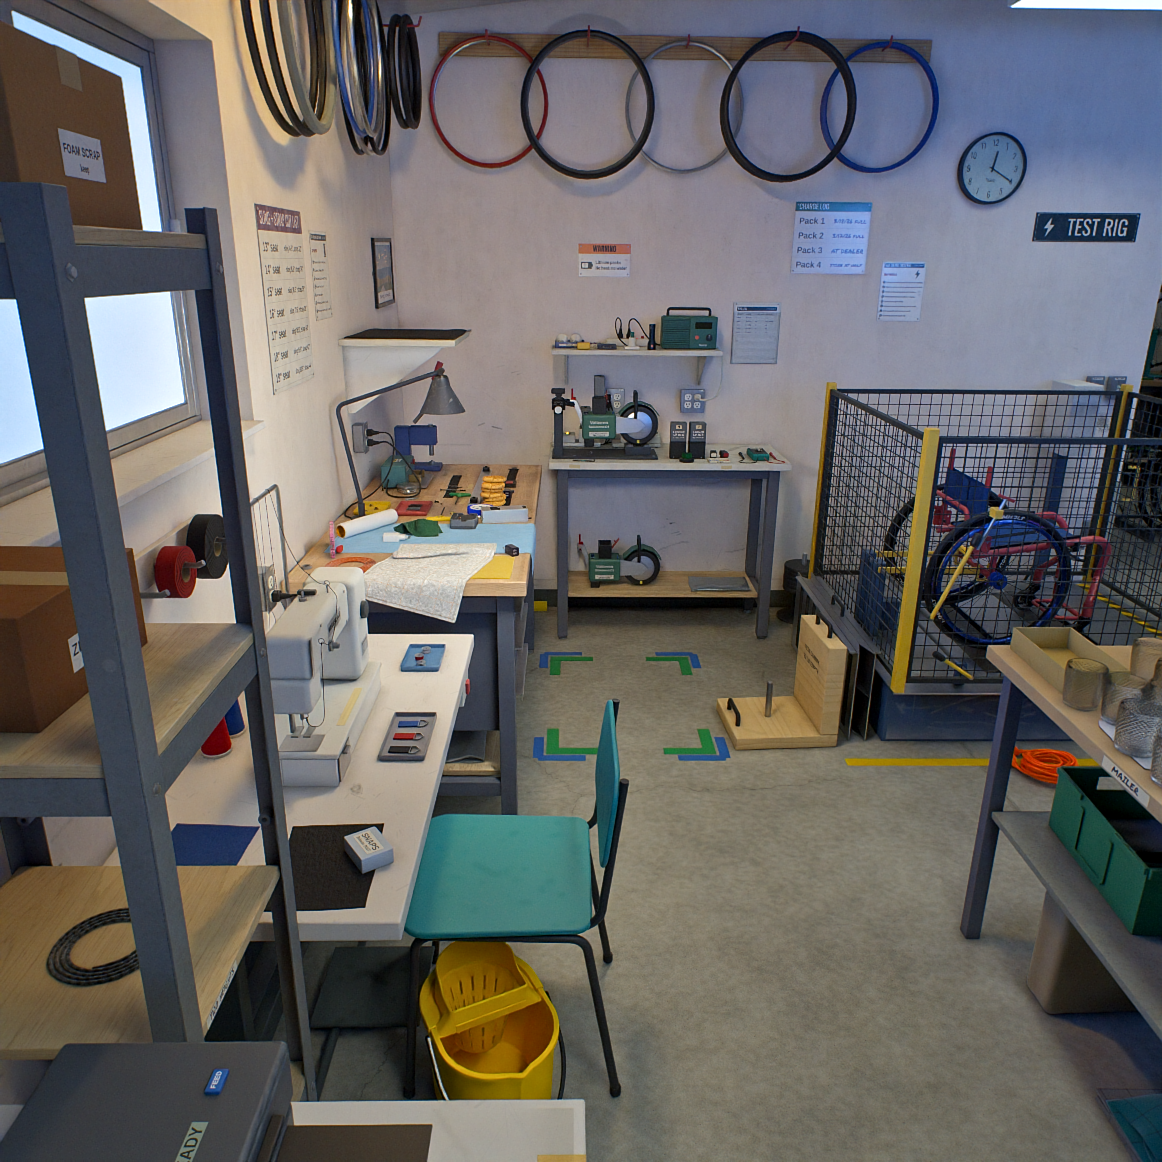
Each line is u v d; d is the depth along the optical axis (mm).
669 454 4277
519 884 2035
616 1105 2019
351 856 1614
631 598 4916
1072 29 4072
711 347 4299
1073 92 4154
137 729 886
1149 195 4303
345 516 3239
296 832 1695
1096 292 4442
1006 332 4496
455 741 3069
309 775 1834
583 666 4202
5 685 936
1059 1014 2279
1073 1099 2047
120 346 1977
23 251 738
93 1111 803
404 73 3523
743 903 2659
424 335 3391
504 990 2068
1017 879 2777
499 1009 1937
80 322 780
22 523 1449
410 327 4438
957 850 2911
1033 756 3383
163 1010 992
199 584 2045
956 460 4702
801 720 3614
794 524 4799
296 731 1854
